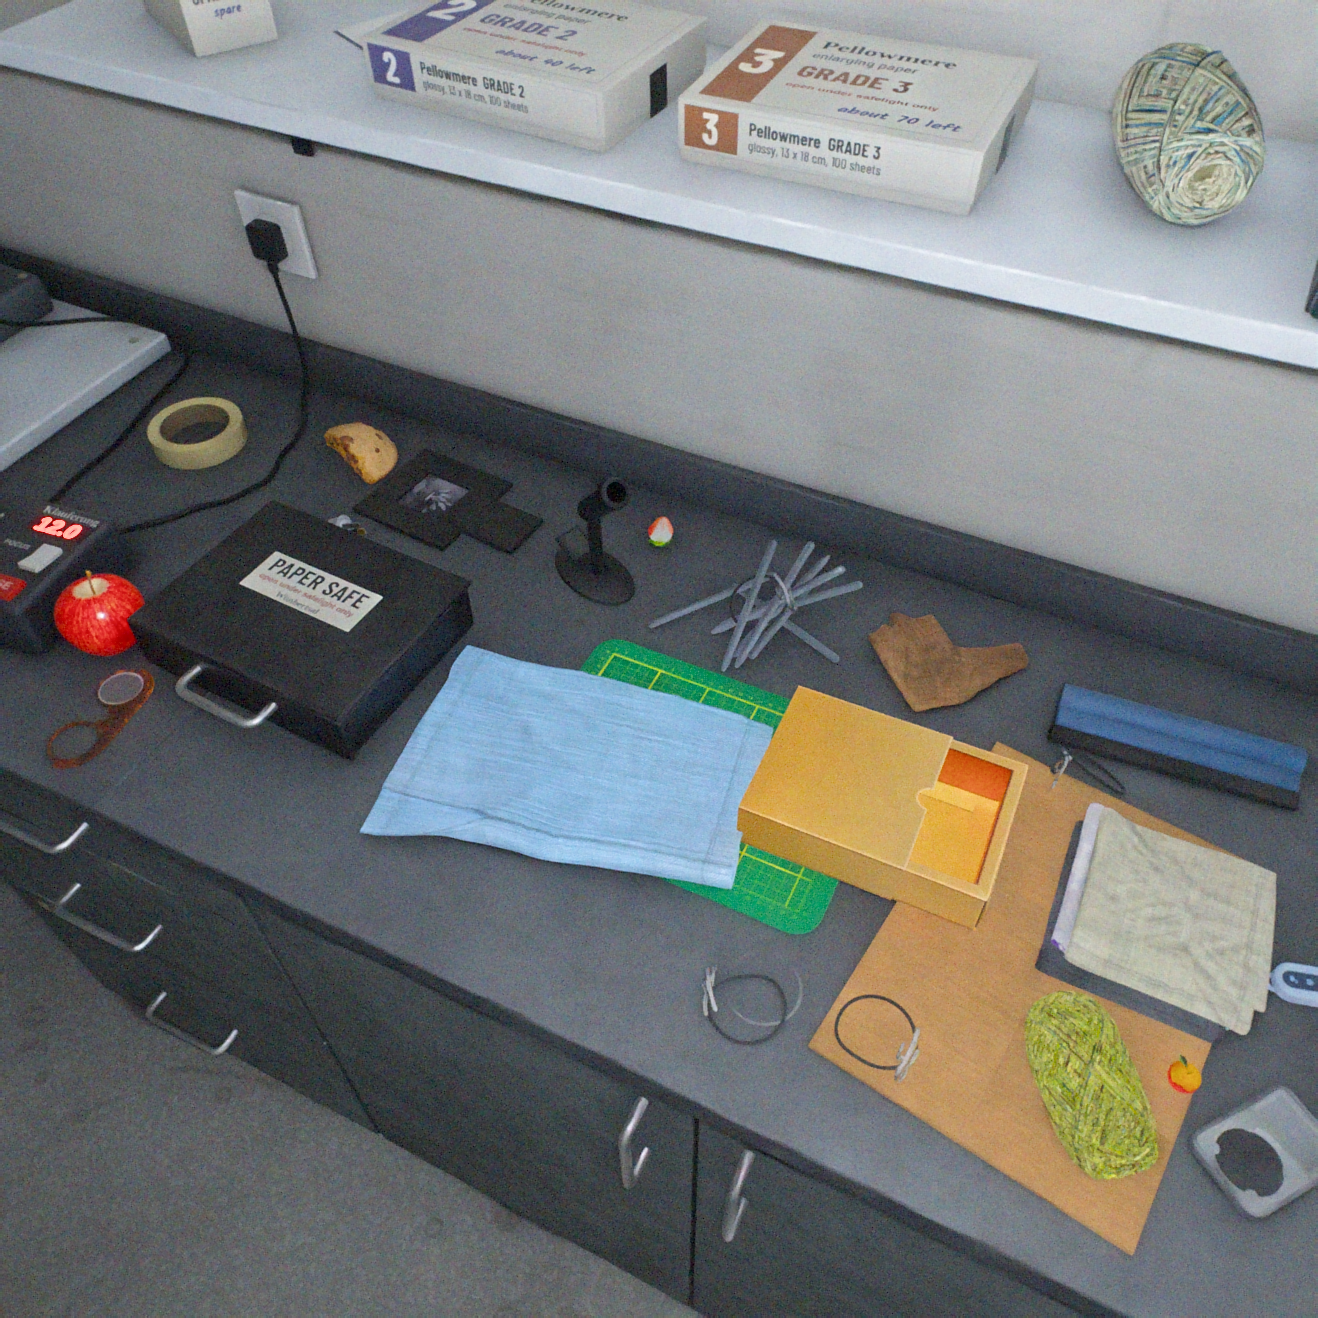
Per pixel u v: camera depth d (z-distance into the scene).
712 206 0.701
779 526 1.176
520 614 1.104
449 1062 1.088
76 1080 1.650
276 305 1.317
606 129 0.737
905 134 0.671
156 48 0.873
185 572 1.054
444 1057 1.084
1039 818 0.934
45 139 1.299
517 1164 1.254
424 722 1.006
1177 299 0.620
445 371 1.265
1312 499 0.913
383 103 0.804
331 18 0.913
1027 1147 0.760
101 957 1.500
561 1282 1.465
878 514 1.108
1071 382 0.935
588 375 1.172
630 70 0.739
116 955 1.447
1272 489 0.922
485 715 1.011
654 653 1.063
